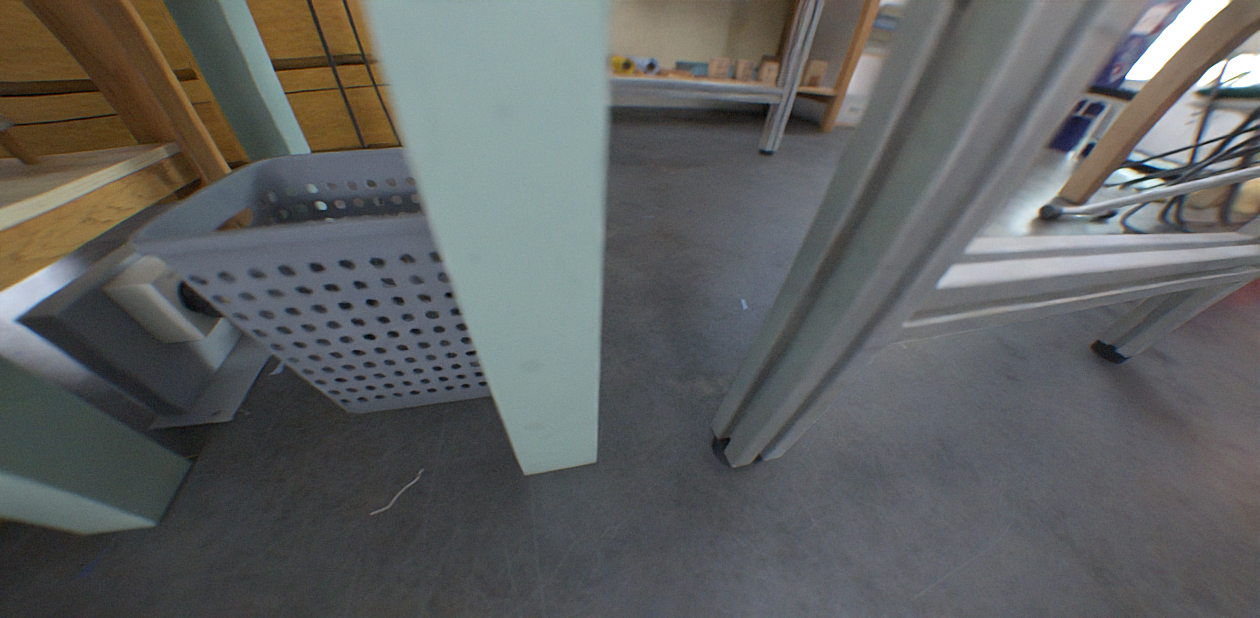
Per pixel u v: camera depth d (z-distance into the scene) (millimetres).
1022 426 344
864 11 1262
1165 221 1021
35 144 529
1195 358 451
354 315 232
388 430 312
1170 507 269
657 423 335
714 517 269
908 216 120
